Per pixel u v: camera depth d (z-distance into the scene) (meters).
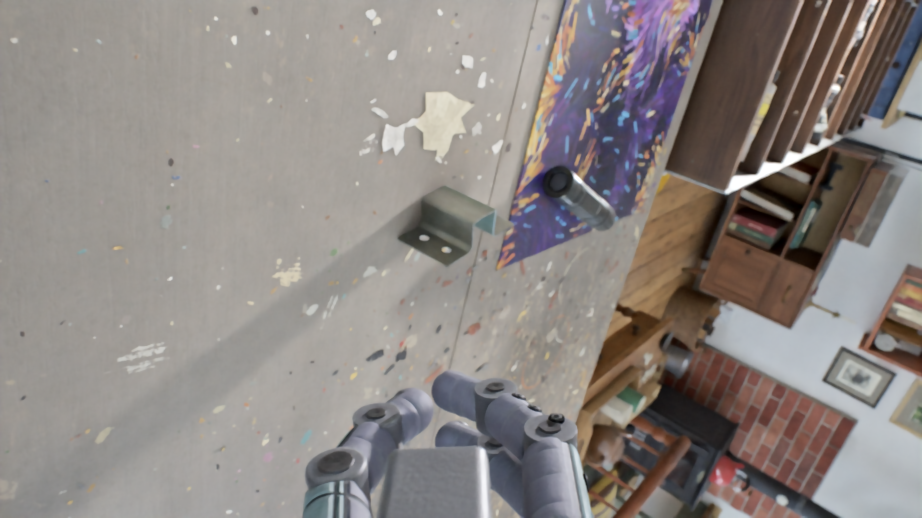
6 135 0.200
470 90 0.377
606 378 2.242
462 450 0.089
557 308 0.632
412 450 0.090
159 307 0.271
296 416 0.376
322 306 0.353
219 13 0.238
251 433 0.351
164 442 0.304
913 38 3.119
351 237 0.348
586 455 2.253
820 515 3.998
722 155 0.701
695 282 4.639
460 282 0.461
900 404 3.961
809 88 0.872
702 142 0.712
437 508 0.078
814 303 4.048
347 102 0.306
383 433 0.155
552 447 0.131
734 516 4.819
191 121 0.247
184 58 0.235
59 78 0.205
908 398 3.929
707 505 4.939
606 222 0.564
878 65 1.372
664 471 2.592
